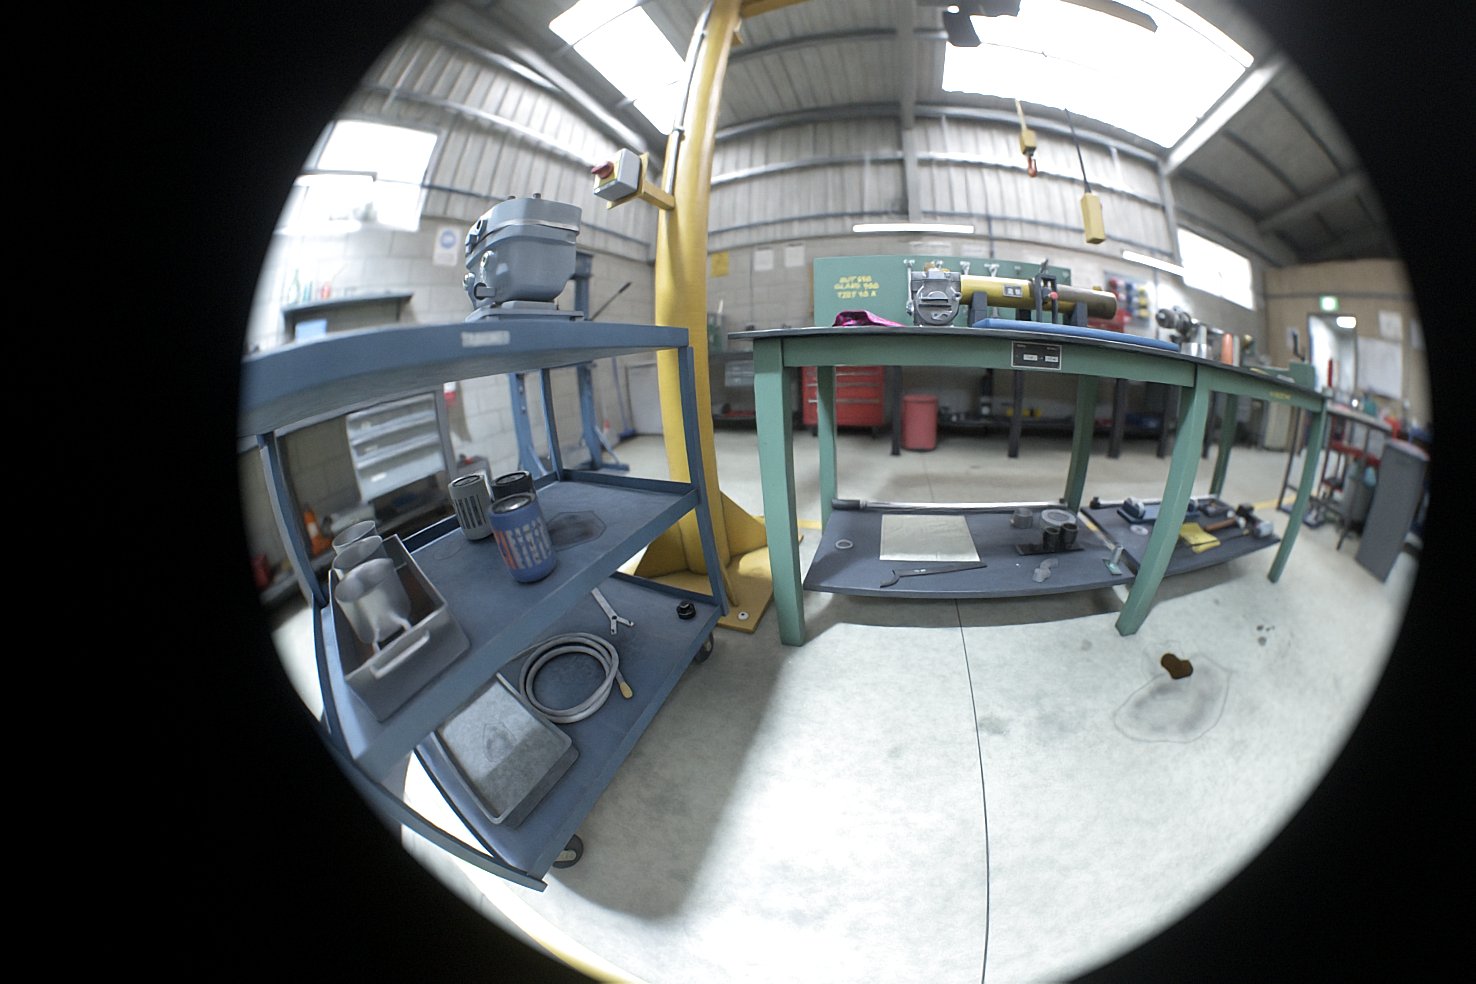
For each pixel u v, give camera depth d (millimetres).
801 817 353
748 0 670
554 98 1304
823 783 433
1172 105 1030
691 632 698
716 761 463
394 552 239
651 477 2191
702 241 920
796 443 3090
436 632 156
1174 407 2154
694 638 679
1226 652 406
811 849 283
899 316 1195
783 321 3507
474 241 304
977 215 2862
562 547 471
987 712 567
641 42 1267
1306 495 402
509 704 335
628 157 554
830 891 193
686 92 697
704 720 566
